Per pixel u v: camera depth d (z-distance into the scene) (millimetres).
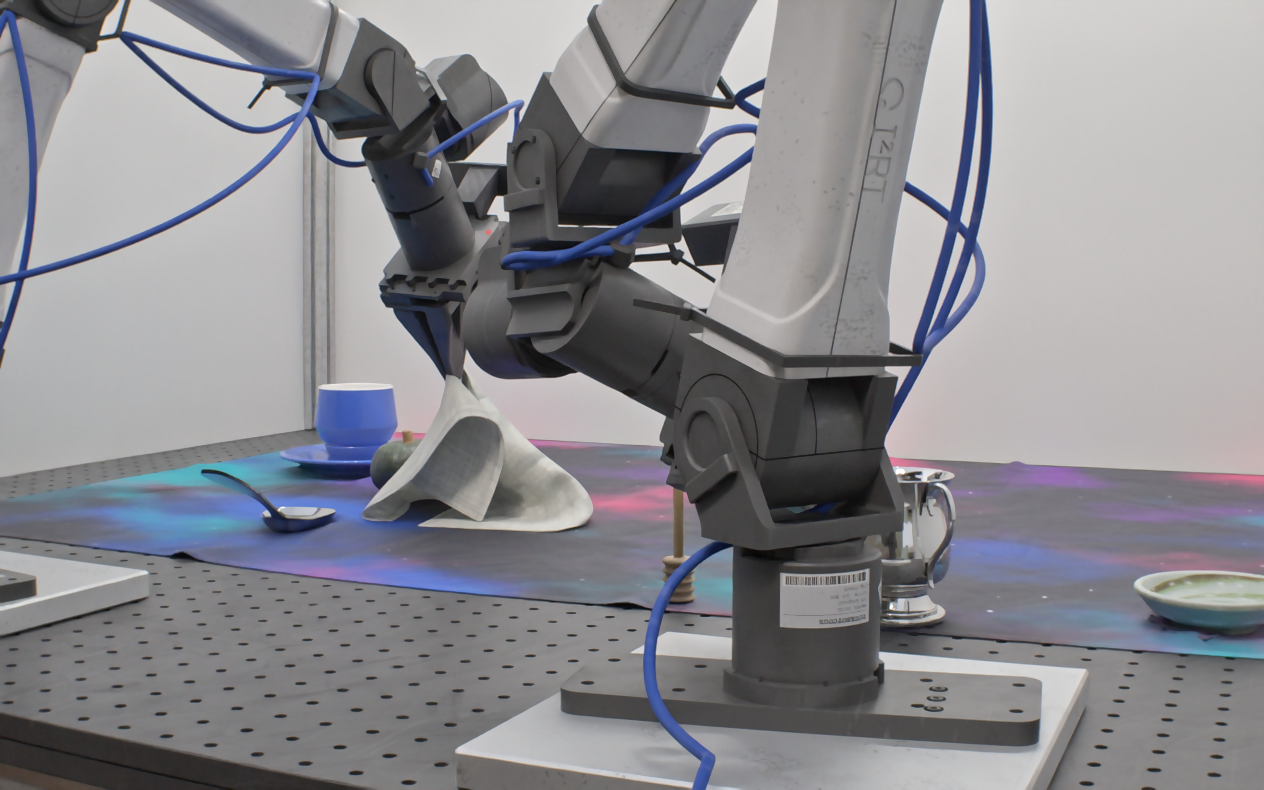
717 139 752
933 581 852
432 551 1086
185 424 1708
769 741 589
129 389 1619
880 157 588
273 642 813
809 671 602
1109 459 1552
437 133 1145
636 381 746
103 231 1573
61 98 898
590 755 572
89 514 1227
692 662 674
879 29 569
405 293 1158
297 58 1025
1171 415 1523
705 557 635
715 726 609
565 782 560
